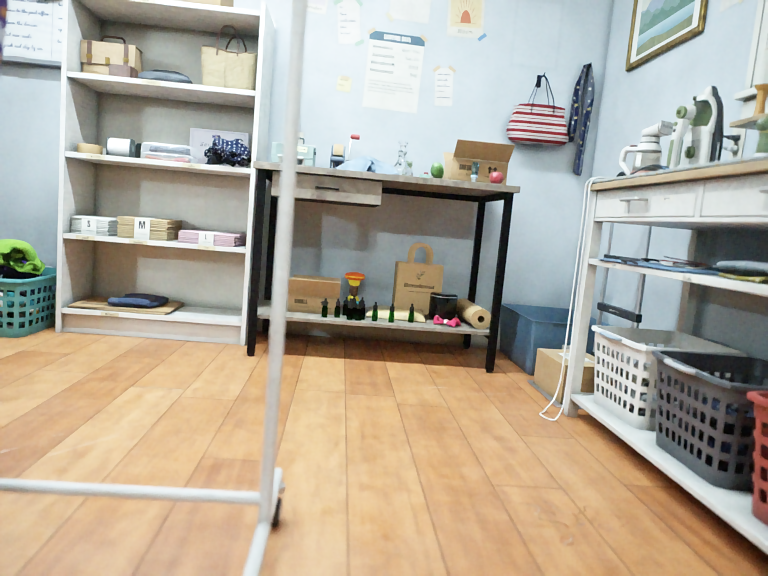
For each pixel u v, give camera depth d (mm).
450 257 3268
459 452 1739
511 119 3126
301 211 3184
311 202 3181
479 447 1794
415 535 1252
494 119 3191
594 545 1276
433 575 1114
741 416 1378
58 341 2626
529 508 1422
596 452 1840
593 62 3188
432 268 3066
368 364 2711
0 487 1018
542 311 3297
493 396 2366
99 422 1724
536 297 3329
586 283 2122
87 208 2978
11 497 1260
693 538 1346
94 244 3096
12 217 3090
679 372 1569
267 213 3173
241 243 2958
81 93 2811
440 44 3123
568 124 3193
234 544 1158
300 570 1092
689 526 1403
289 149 977
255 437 1715
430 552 1191
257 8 3041
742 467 1564
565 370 2309
